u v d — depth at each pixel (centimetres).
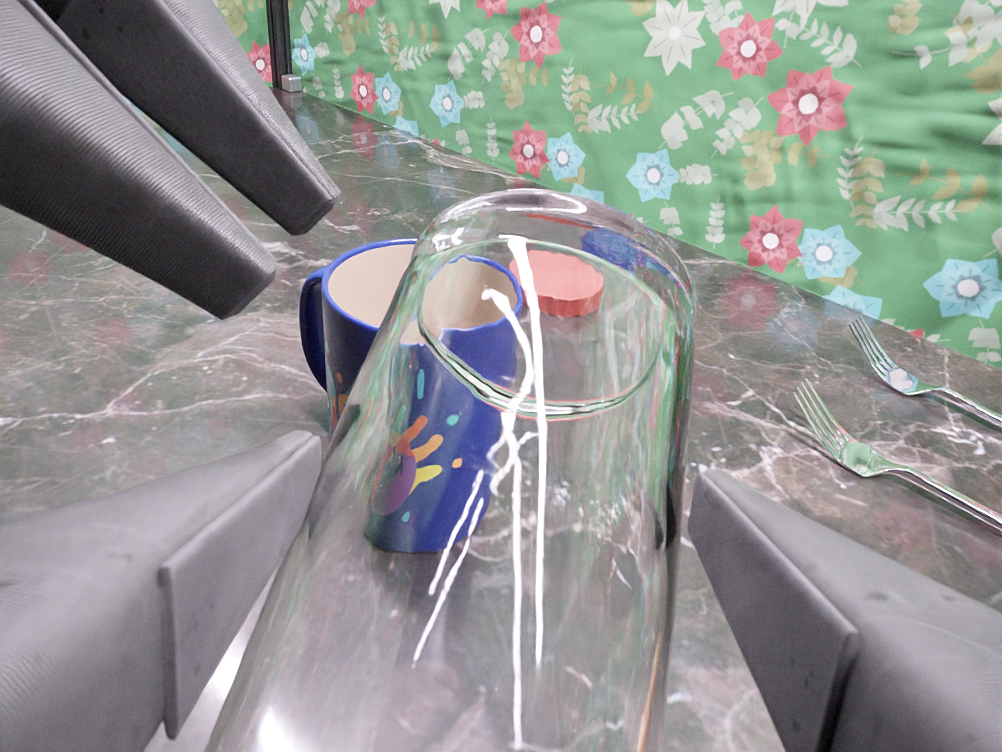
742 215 53.5
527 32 60.0
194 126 10.2
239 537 7.0
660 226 58.7
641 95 55.1
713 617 26.8
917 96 42.6
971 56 40.0
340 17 75.2
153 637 5.5
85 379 34.8
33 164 6.9
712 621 26.6
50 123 6.7
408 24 68.9
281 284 44.8
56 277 42.7
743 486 9.1
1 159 6.8
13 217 48.9
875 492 33.9
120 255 7.9
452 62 67.0
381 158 67.2
